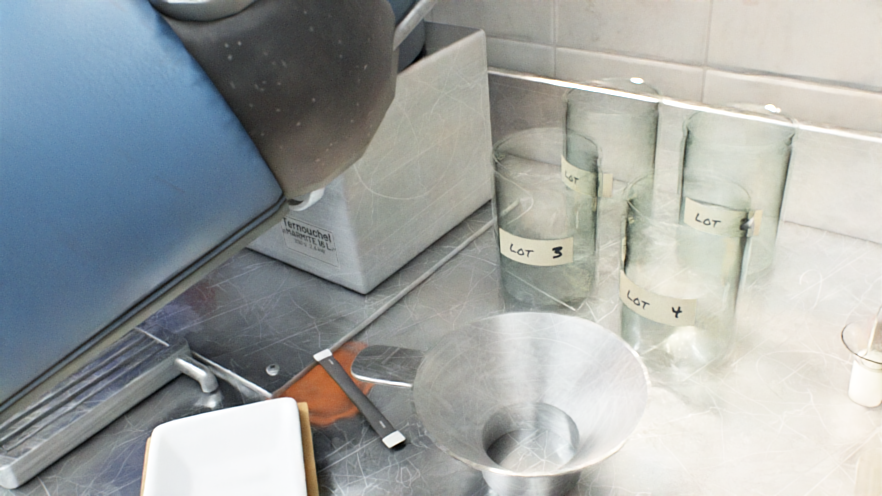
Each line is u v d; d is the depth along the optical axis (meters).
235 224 0.092
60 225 0.079
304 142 0.092
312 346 0.587
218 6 0.081
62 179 0.078
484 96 0.690
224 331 0.612
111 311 0.089
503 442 0.499
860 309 0.578
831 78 0.622
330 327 0.605
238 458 0.474
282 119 0.088
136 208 0.083
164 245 0.087
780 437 0.483
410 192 0.642
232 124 0.085
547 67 0.780
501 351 0.498
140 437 0.530
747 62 0.657
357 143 0.099
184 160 0.084
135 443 0.526
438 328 0.602
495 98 0.818
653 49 0.702
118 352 0.576
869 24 0.587
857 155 0.623
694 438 0.488
